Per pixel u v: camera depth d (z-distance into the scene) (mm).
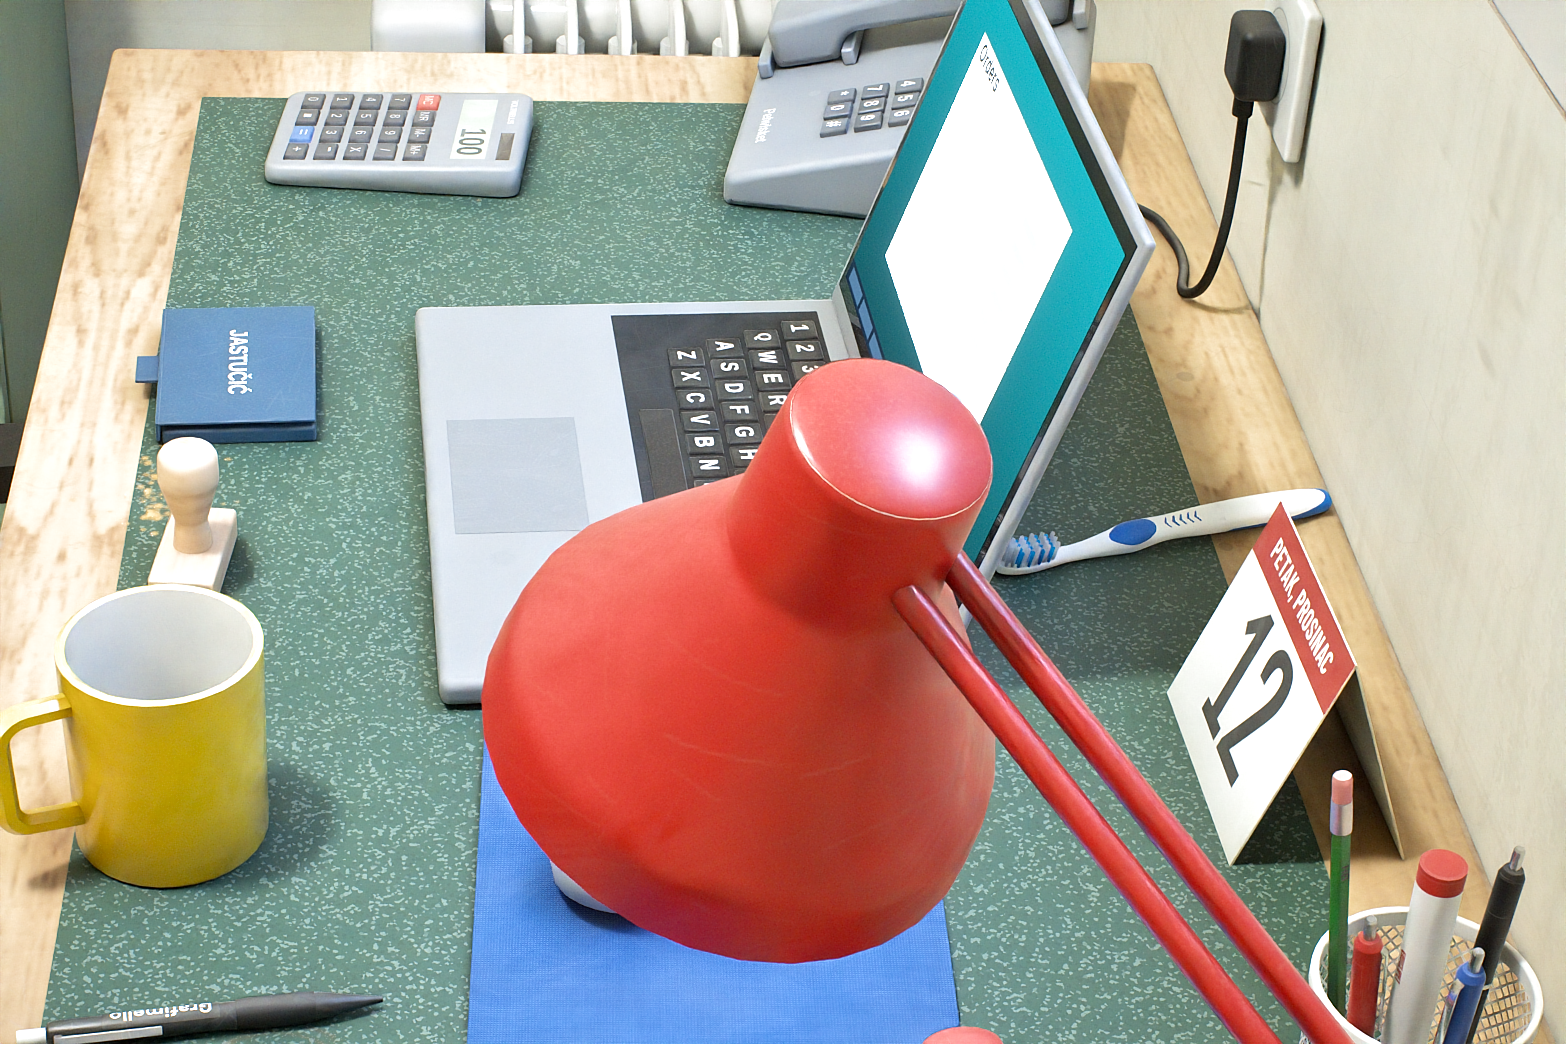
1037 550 1437
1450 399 1346
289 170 1725
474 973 1193
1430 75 1374
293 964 1196
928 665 741
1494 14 1286
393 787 1291
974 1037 1100
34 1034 1145
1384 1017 1140
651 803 734
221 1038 1160
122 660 1249
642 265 1677
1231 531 1489
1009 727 708
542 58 1889
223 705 1190
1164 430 1563
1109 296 1271
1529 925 1243
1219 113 1771
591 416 1515
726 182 1732
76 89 2591
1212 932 1241
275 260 1660
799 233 1717
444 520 1432
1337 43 1525
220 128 1787
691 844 734
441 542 1417
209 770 1202
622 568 753
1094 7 1835
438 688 1350
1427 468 1379
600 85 1862
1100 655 1397
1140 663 1393
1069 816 705
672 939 749
